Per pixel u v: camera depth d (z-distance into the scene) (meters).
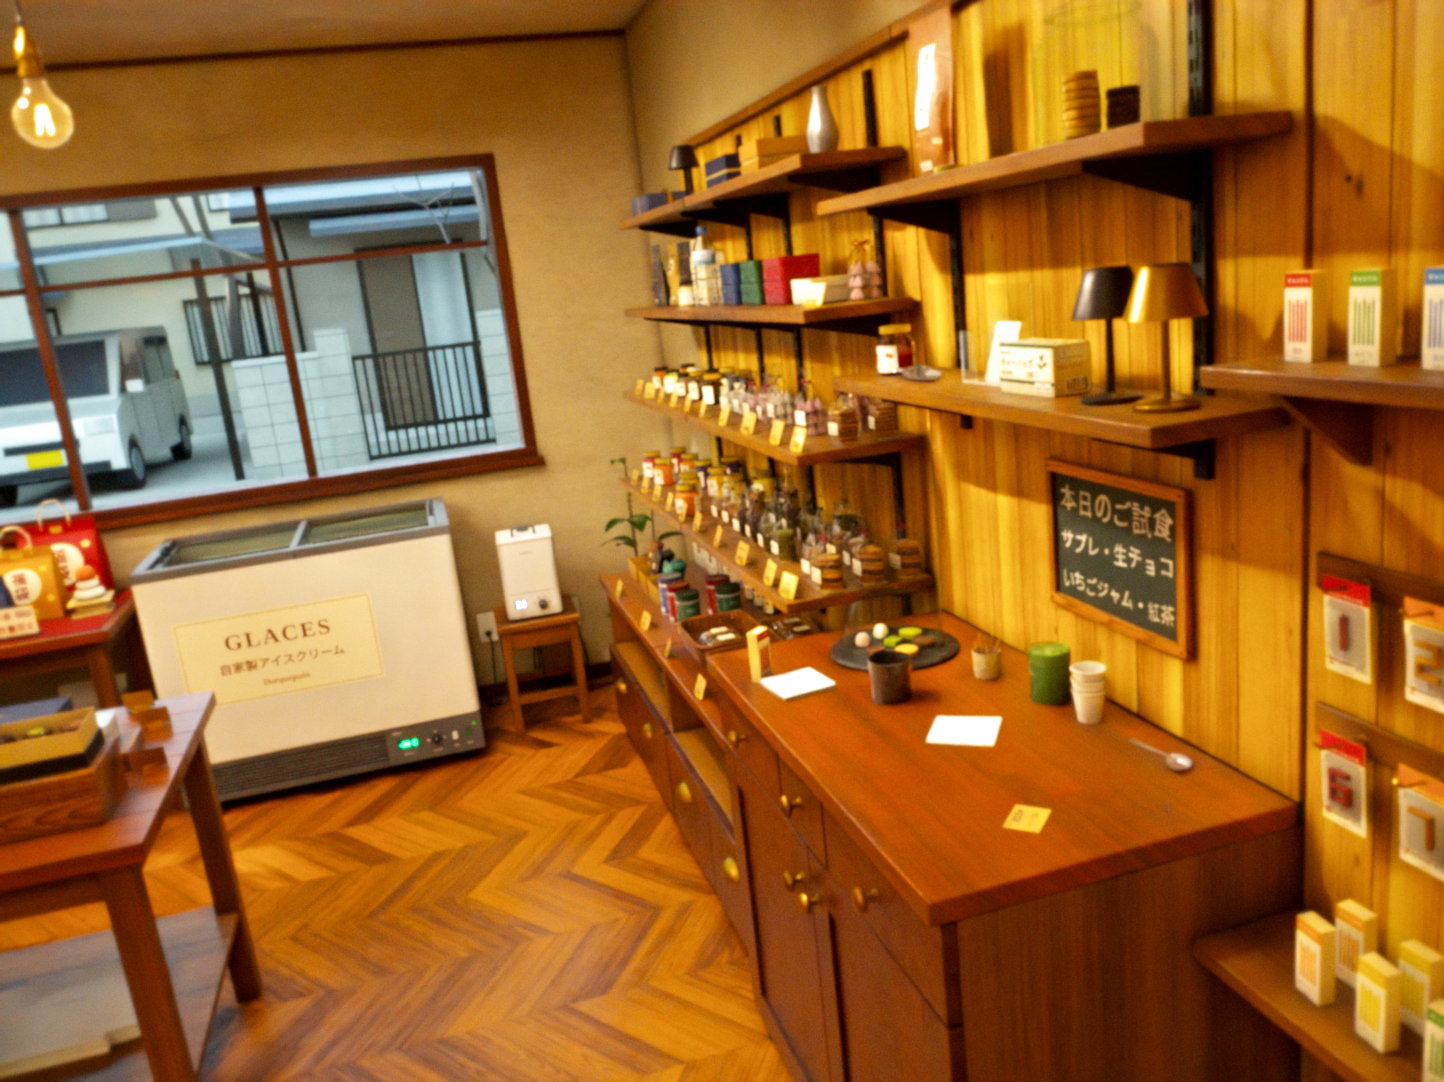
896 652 1.876
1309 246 1.234
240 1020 2.622
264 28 3.589
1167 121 1.161
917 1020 1.405
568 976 2.653
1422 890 1.227
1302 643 1.339
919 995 1.384
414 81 4.040
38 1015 2.259
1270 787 1.431
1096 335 1.629
